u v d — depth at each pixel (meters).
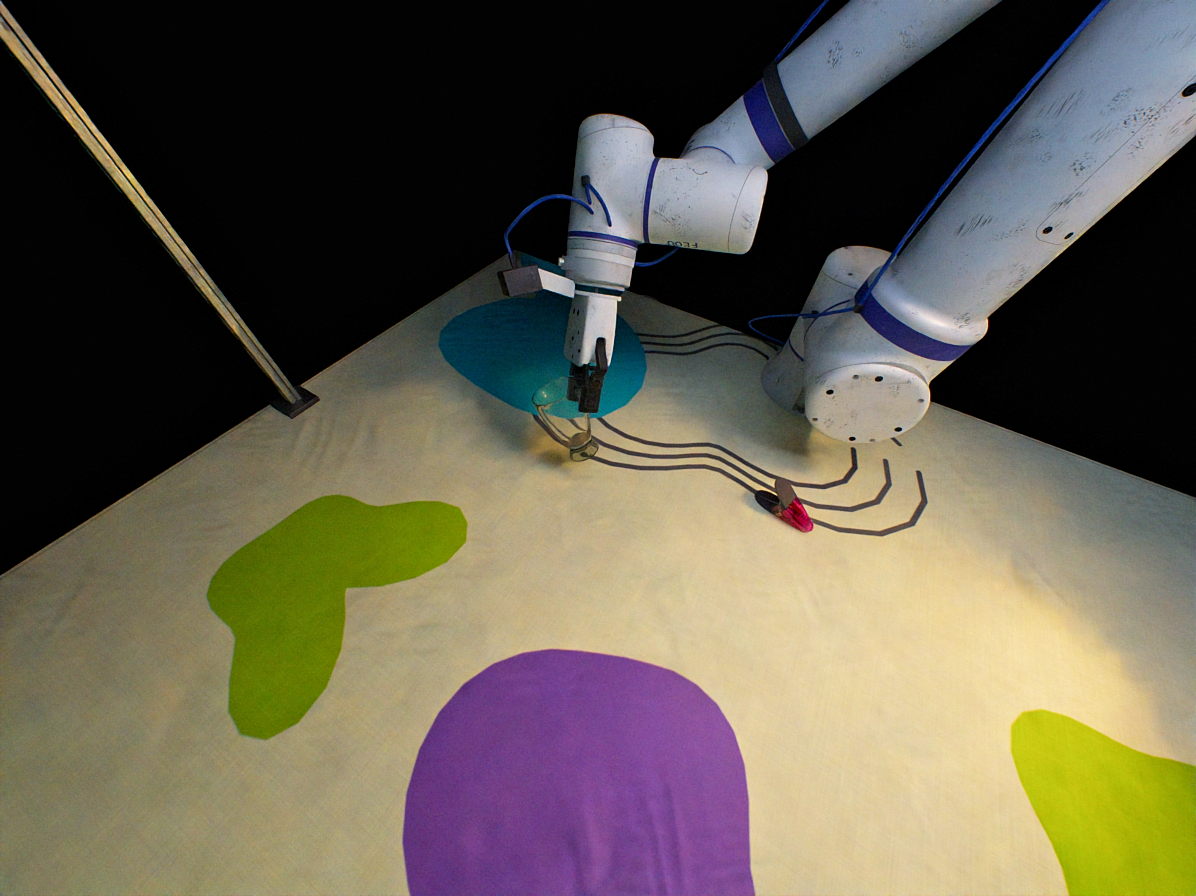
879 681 0.554
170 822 0.433
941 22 0.435
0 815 0.429
